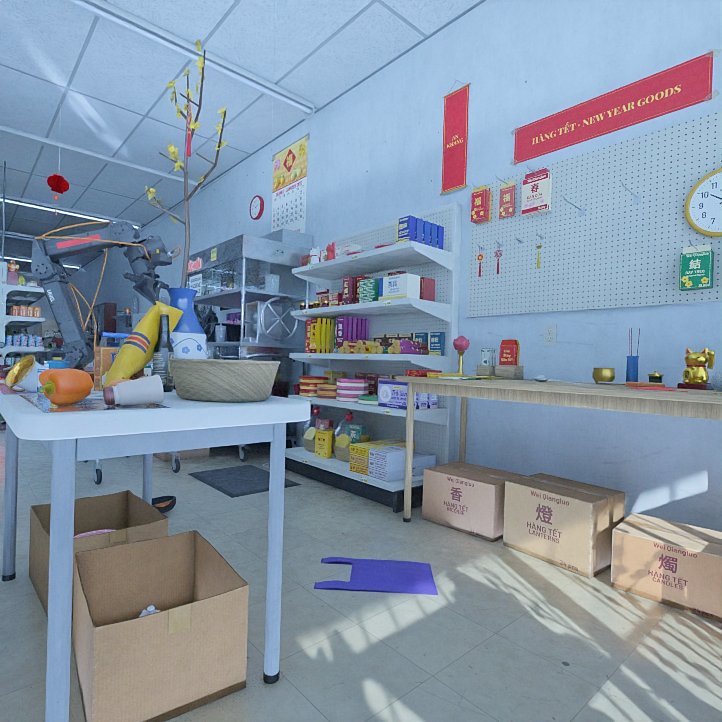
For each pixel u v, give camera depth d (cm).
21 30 311.3
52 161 522.8
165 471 327.2
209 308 529.7
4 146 488.1
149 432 89.6
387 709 108.6
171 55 332.5
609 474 217.3
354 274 343.1
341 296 340.6
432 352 284.5
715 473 187.1
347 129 370.0
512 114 259.2
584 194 226.3
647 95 207.7
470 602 158.9
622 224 213.0
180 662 104.6
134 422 87.5
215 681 109.8
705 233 186.0
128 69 350.0
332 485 299.9
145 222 750.6
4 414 100.3
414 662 126.1
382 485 258.2
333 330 342.7
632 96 212.4
